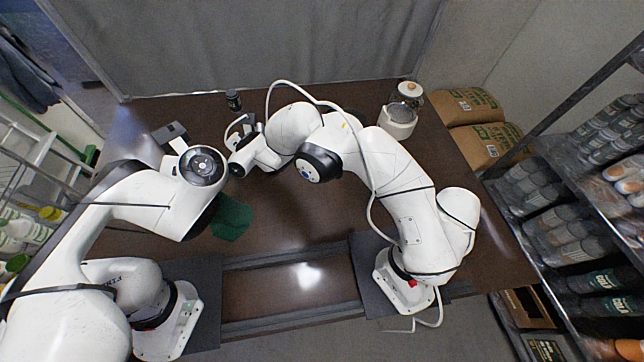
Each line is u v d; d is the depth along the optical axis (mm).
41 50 2292
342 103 1323
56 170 1581
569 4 1374
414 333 1547
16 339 218
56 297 246
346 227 941
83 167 1595
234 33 1120
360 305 768
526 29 1621
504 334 1559
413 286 666
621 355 1021
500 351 1510
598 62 1283
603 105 1285
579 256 1066
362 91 1382
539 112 1607
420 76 1848
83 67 2481
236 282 824
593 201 952
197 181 369
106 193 343
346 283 833
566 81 1435
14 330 224
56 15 927
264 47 1186
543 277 1186
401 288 712
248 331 716
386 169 448
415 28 1230
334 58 1291
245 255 873
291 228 933
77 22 985
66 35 982
